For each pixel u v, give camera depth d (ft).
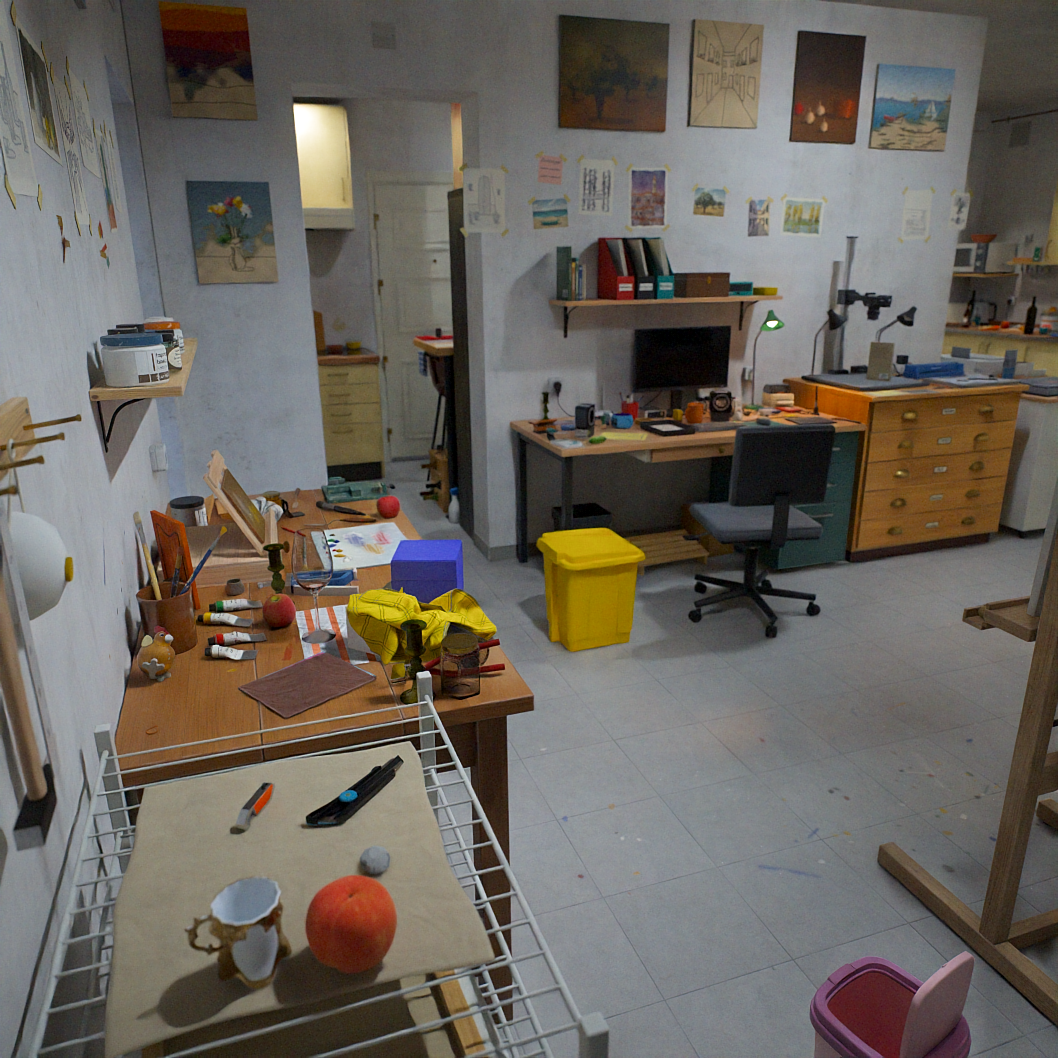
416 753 3.714
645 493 15.424
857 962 5.098
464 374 15.122
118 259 7.302
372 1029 2.849
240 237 11.956
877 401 13.493
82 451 4.654
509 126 12.766
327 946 2.487
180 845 3.149
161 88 11.181
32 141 4.302
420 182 20.297
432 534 16.266
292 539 7.735
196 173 11.600
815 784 8.479
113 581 5.150
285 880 2.966
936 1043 4.575
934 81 14.822
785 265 14.993
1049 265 23.416
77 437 4.560
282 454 13.090
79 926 3.407
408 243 20.540
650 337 13.990
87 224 5.760
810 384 14.868
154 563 7.163
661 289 13.504
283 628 5.872
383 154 19.846
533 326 13.806
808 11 13.767
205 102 11.340
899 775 8.611
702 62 13.381
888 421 13.753
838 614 12.469
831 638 11.694
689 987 6.144
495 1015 5.772
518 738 9.344
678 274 13.995
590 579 11.017
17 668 2.370
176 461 12.117
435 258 20.788
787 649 11.382
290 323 12.567
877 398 13.476
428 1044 2.793
